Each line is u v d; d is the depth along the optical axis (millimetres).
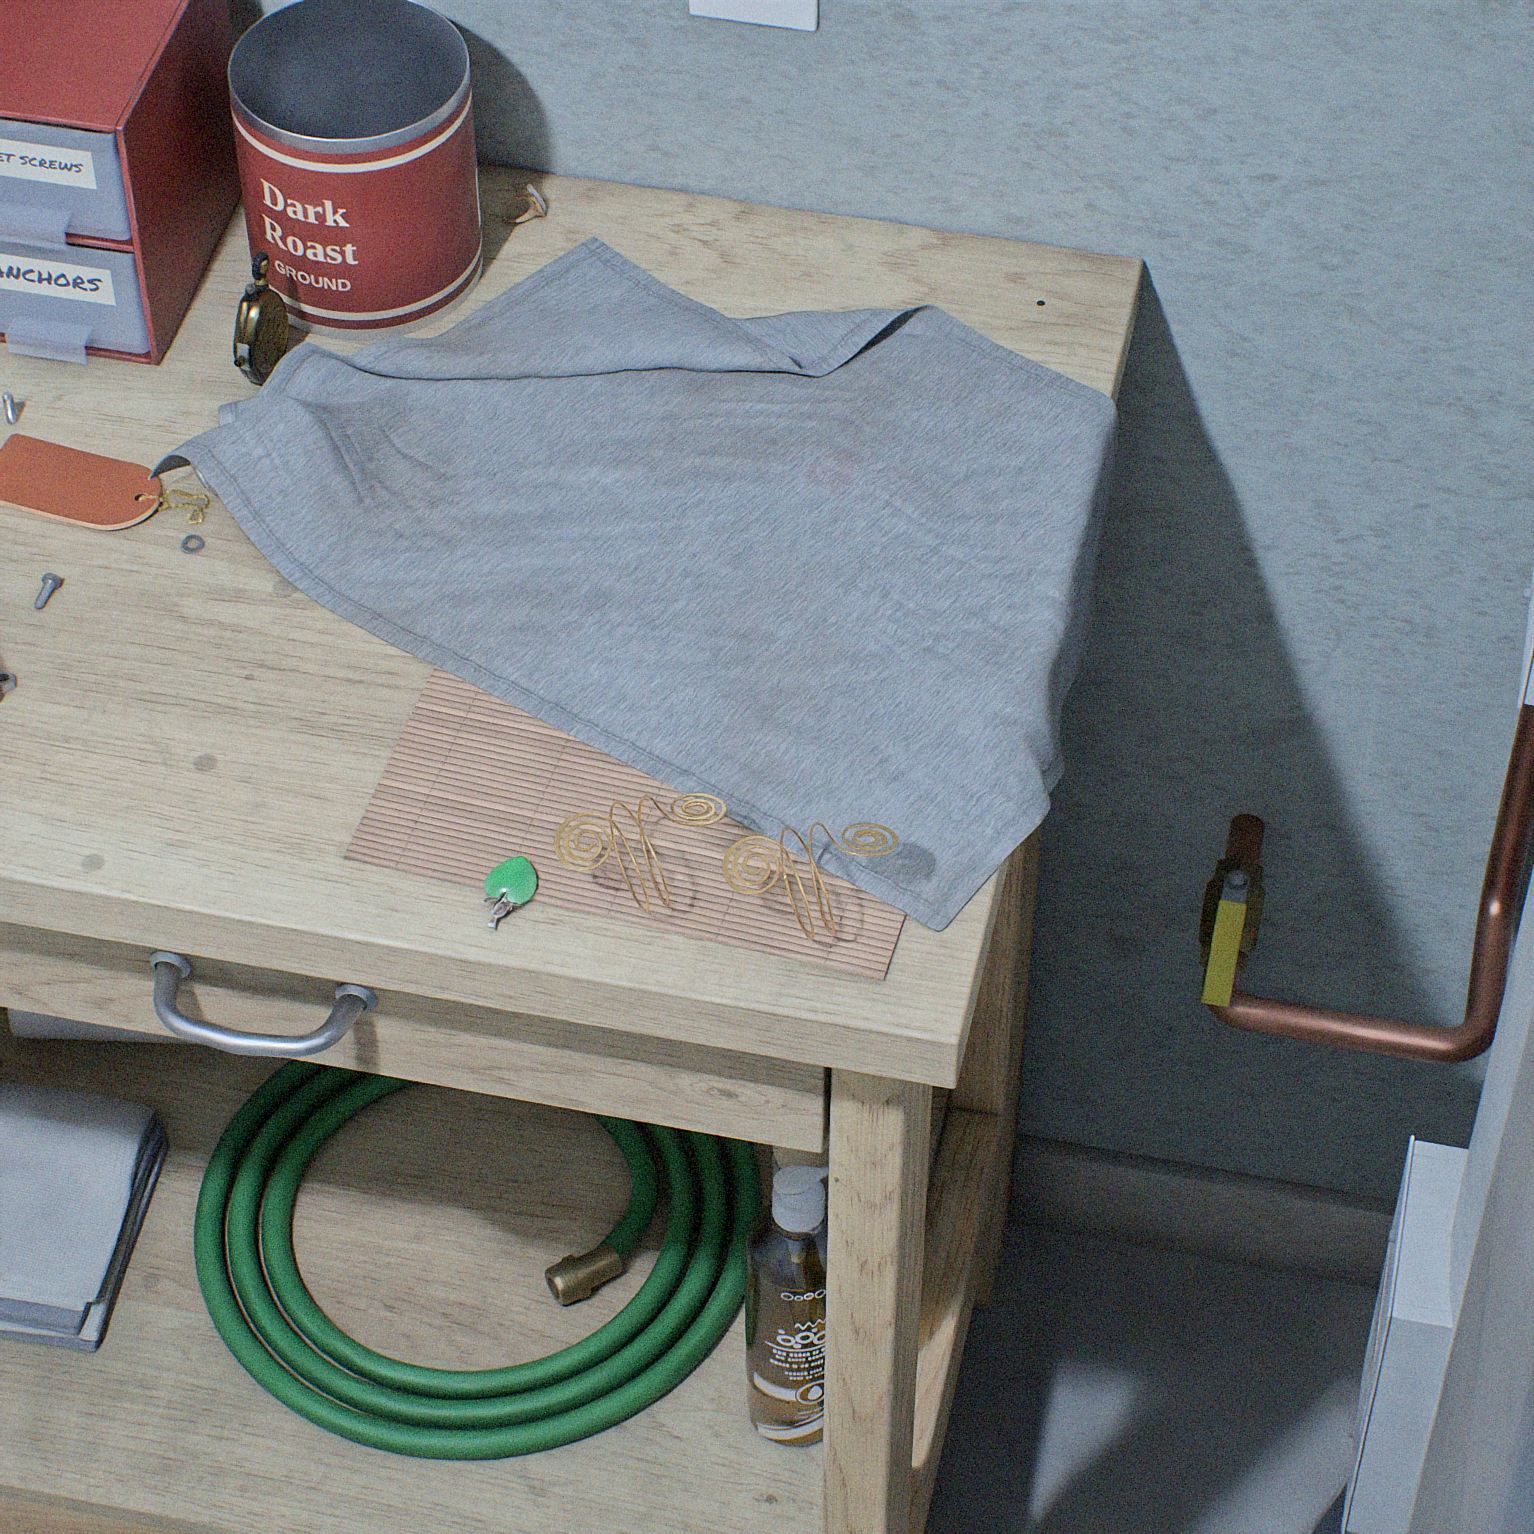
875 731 1862
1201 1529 2598
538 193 2119
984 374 2039
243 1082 2545
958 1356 2487
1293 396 2157
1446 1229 2095
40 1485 2338
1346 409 2156
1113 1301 2722
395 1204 2479
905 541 1950
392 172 1979
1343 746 2354
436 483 1982
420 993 1800
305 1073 2534
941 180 2099
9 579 1936
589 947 1775
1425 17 1954
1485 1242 1264
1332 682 2316
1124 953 2542
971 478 1983
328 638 1908
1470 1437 1179
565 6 2068
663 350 2029
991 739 1855
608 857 1809
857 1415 2067
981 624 1911
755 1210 2456
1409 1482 2169
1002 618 1914
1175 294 2122
